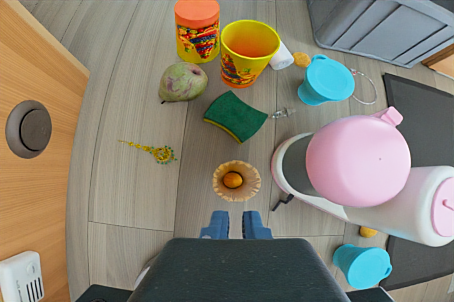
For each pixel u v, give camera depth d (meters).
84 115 0.375
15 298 0.172
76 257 0.341
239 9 0.427
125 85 0.387
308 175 0.244
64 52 0.288
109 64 0.390
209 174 0.379
